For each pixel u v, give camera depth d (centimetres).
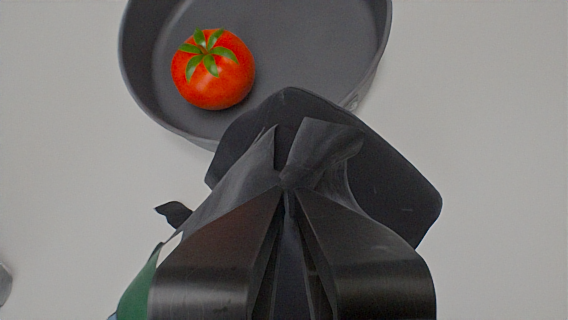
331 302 7.4
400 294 6.9
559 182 22.1
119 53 25.0
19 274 25.5
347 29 27.8
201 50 23.6
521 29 25.7
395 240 8.2
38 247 26.0
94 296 24.2
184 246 8.2
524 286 20.6
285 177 13.6
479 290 20.9
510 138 23.4
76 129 28.8
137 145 27.5
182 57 24.0
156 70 29.1
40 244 26.0
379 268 7.1
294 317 18.9
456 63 25.7
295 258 17.7
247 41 28.9
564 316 19.8
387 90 25.8
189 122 27.3
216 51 23.5
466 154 23.5
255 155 16.6
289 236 15.8
